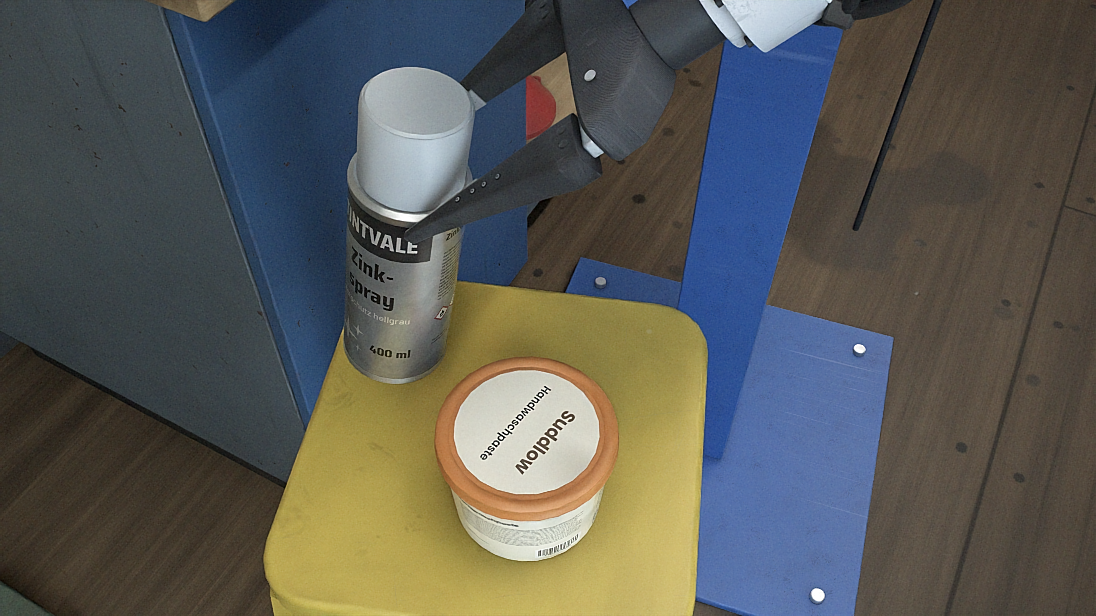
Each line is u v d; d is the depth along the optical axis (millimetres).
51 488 1361
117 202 943
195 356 1124
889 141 948
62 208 1017
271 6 770
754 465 1383
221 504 1348
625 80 422
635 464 652
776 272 1636
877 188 1771
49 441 1410
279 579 597
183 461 1391
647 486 642
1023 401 1473
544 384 593
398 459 653
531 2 1767
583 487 547
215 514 1338
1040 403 1471
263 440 1208
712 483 1364
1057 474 1393
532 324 728
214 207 854
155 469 1382
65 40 783
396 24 941
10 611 1201
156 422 1432
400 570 602
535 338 720
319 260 977
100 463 1387
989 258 1662
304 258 951
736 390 1257
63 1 745
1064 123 1894
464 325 727
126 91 791
